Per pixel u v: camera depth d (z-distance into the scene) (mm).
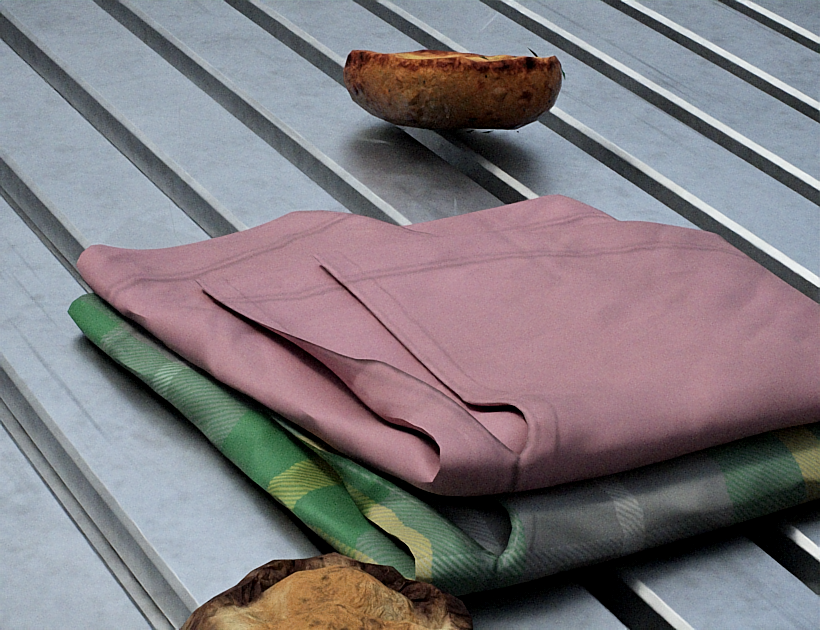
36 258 490
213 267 472
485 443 374
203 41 623
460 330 434
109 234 503
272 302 447
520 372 419
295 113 577
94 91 585
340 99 587
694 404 397
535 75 543
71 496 421
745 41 650
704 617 376
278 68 606
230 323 430
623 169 565
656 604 380
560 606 377
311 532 415
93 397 434
